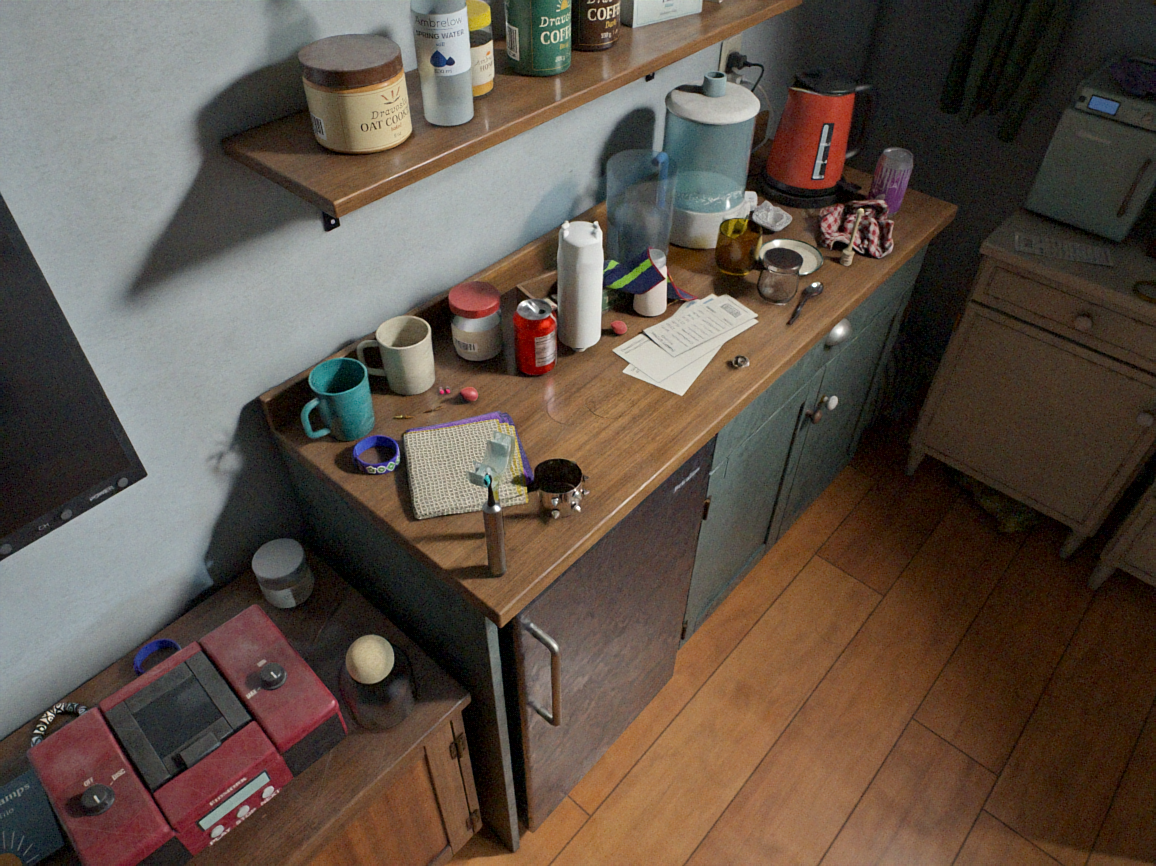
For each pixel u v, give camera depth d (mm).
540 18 1054
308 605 1275
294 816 1051
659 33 1230
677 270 1514
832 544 2151
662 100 1599
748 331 1387
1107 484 1896
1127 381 1747
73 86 830
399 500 1114
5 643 1075
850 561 2113
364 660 1060
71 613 1130
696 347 1352
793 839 1629
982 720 1811
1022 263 1751
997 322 1870
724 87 1417
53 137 838
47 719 1128
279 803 1063
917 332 2546
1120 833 1645
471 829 1487
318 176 906
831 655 1920
